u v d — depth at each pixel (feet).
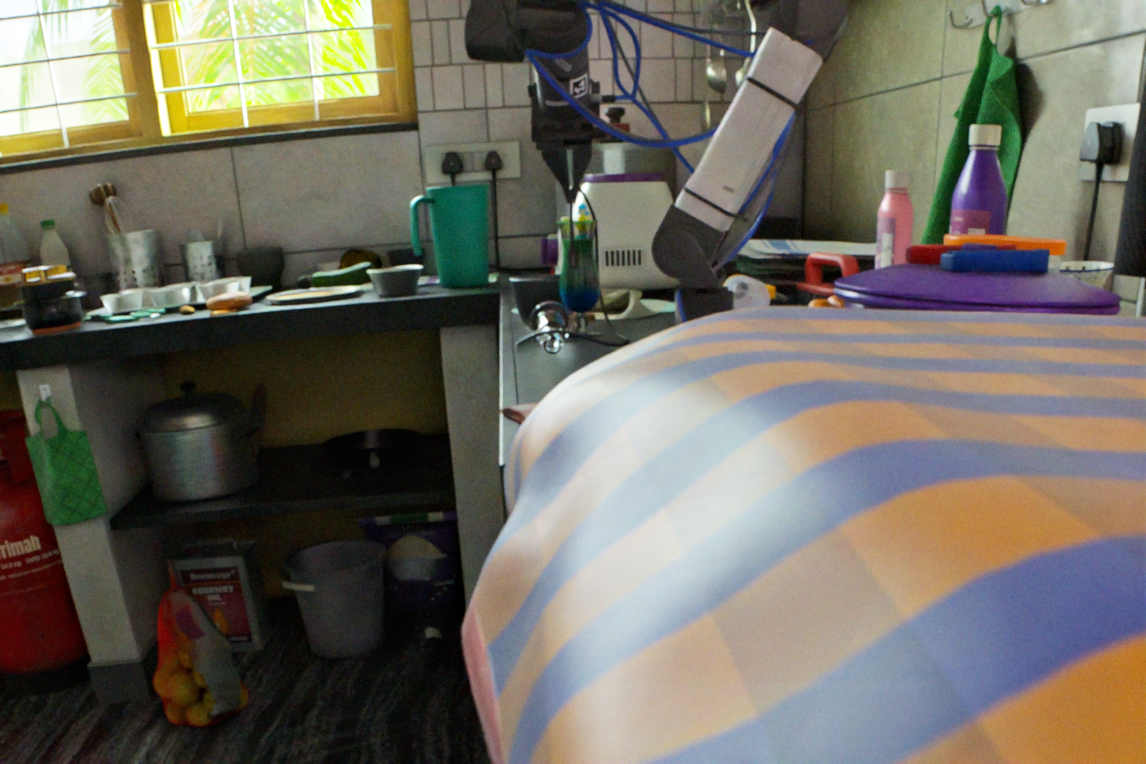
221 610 7.767
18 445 6.652
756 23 6.839
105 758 6.545
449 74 6.881
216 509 6.707
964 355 1.269
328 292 6.439
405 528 8.205
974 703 0.537
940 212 4.624
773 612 0.711
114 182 7.030
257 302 6.497
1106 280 3.703
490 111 7.044
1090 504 0.648
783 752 0.608
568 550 1.056
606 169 6.047
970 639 0.571
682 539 0.876
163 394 7.827
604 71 6.955
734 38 6.885
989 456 0.760
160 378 7.765
